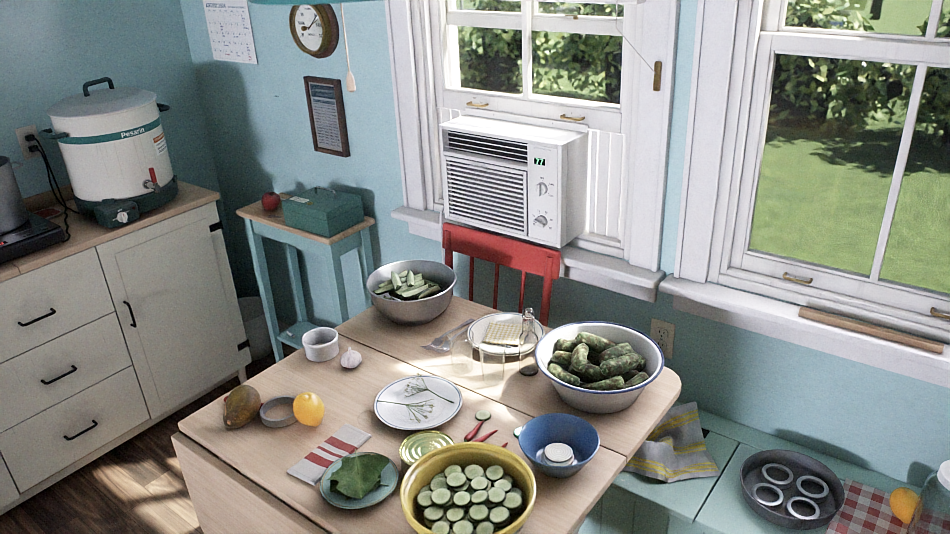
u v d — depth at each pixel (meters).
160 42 2.687
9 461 2.150
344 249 2.400
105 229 2.263
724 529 1.559
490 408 1.520
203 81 2.821
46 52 2.367
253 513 1.388
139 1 2.581
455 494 1.183
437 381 1.589
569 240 1.927
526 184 1.878
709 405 1.922
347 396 1.582
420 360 1.698
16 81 2.314
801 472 1.699
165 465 2.487
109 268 2.272
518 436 1.335
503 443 1.416
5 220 2.107
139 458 2.526
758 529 1.553
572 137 1.817
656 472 1.692
